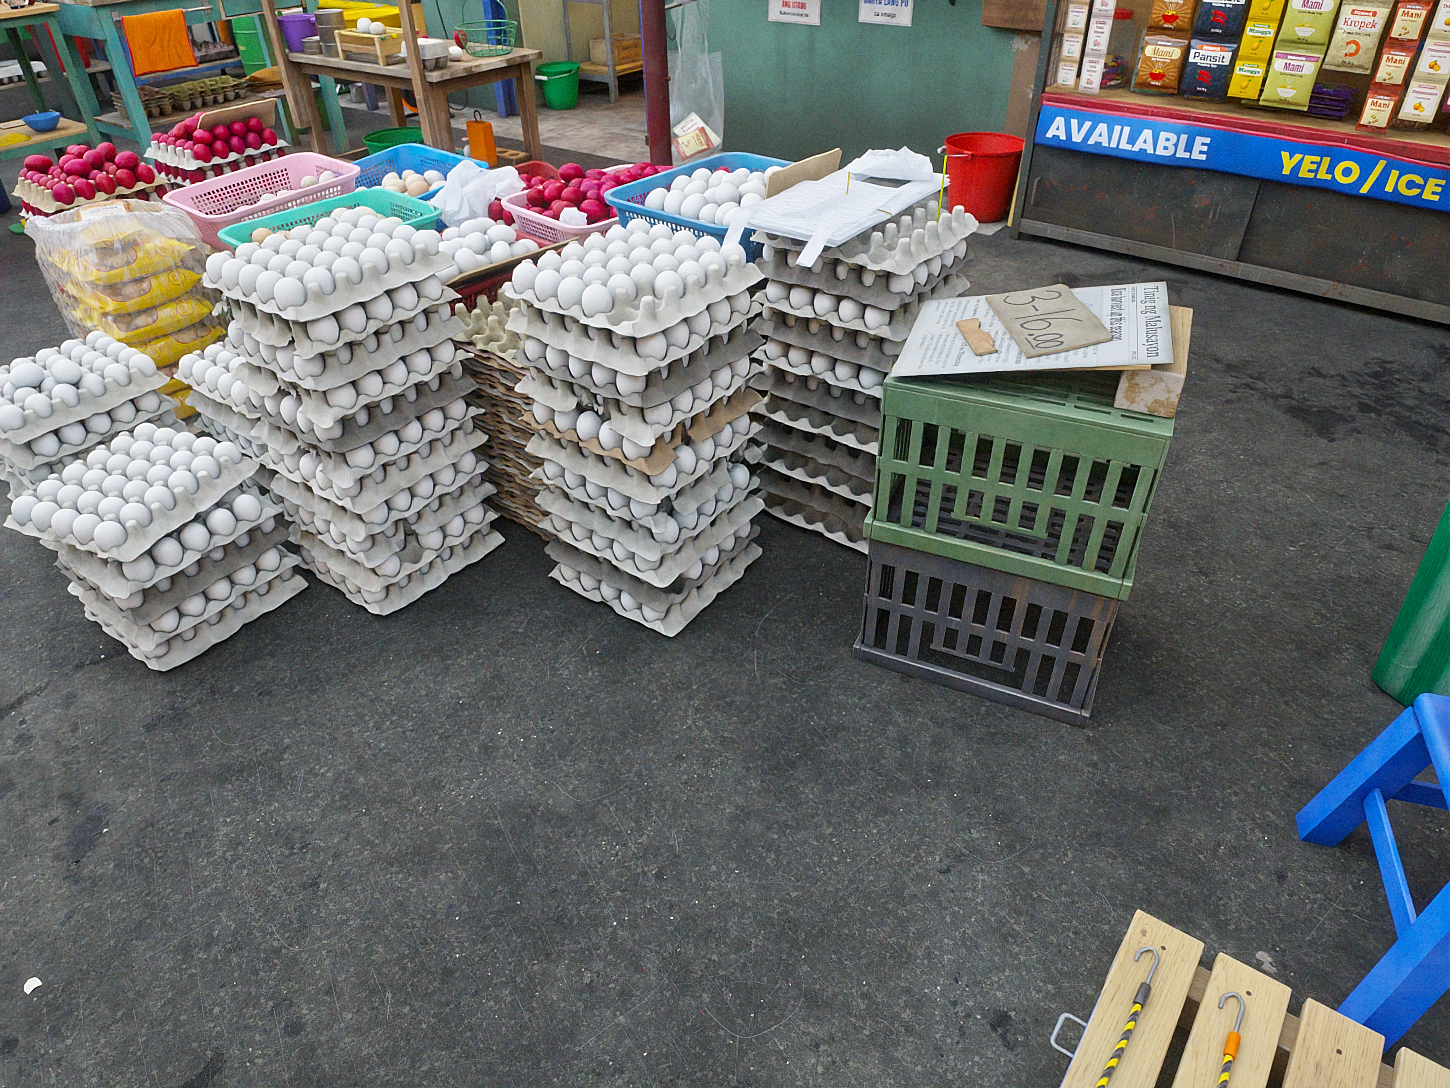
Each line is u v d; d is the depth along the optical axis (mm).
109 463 1526
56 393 1640
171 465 1535
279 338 1373
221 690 1498
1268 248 2677
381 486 1531
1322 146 2435
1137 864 1214
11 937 1152
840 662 1526
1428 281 2472
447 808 1307
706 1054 1033
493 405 1683
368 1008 1079
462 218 2069
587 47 5029
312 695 1486
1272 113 2610
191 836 1273
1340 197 2504
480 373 1657
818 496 1761
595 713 1447
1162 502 1874
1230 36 2489
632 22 5217
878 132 3581
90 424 1680
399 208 2170
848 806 1299
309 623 1626
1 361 2519
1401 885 1017
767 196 1594
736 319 1387
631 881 1210
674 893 1195
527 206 2005
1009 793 1310
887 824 1273
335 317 1373
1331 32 2570
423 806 1310
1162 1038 955
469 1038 1050
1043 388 1200
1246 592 1646
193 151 2384
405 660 1548
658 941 1143
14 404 1623
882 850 1241
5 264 3150
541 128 4478
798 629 1592
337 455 1467
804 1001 1079
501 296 1738
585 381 1351
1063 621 1595
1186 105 2692
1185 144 2641
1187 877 1196
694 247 1386
